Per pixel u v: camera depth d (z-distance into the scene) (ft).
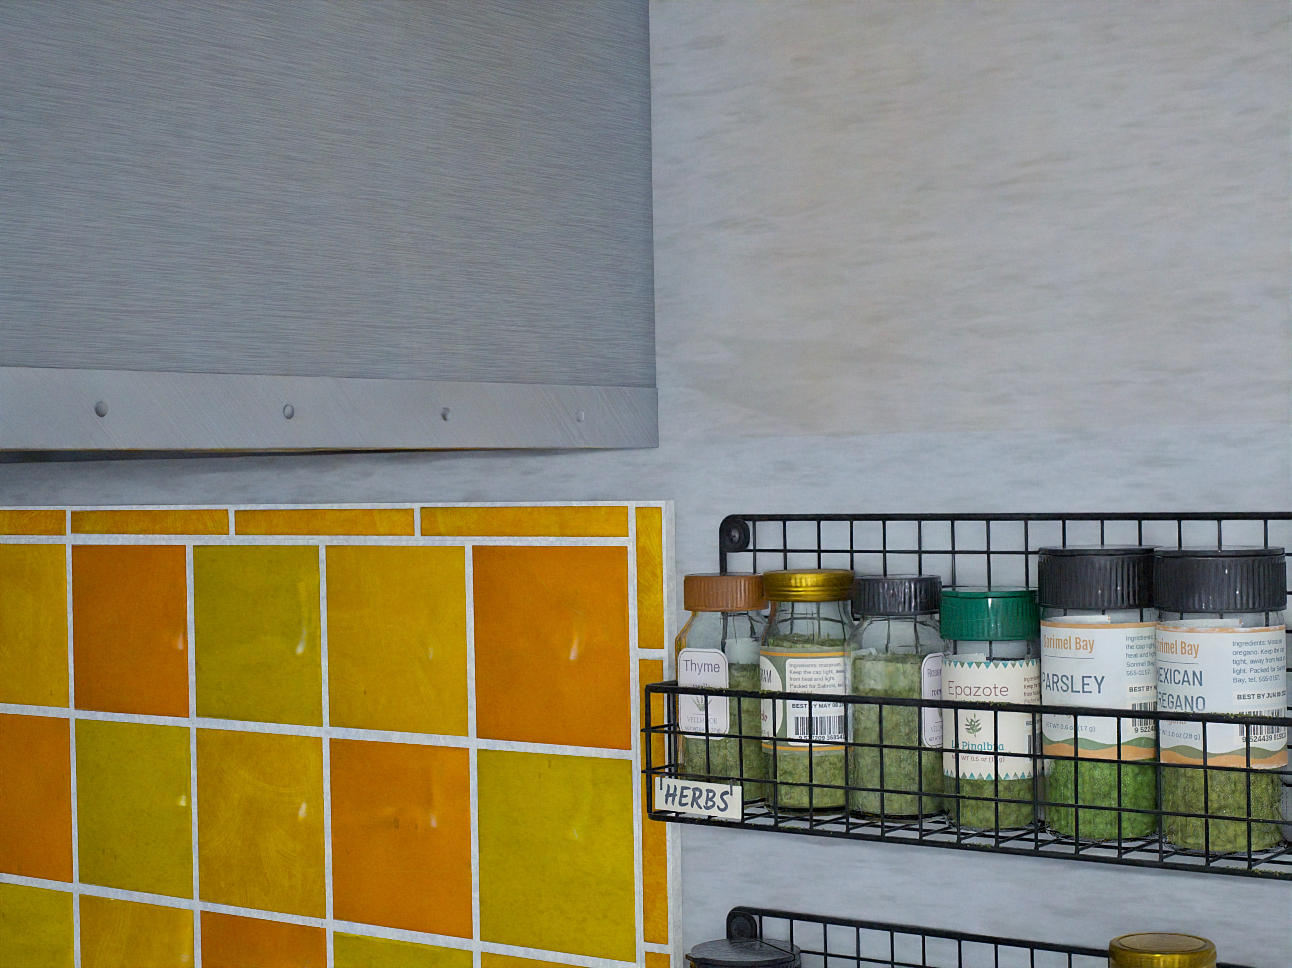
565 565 3.856
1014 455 3.387
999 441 3.402
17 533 4.723
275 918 4.296
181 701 4.432
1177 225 3.228
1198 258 3.210
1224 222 3.186
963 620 3.212
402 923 4.096
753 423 3.664
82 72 2.776
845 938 3.579
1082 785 3.113
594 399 3.618
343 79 3.155
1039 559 3.174
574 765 3.853
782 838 3.646
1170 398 3.239
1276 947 3.161
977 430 3.423
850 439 3.556
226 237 2.970
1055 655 3.134
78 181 2.769
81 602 4.604
